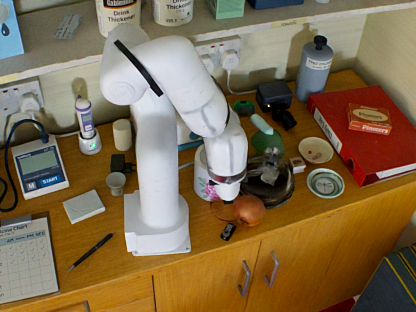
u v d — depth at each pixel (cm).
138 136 95.3
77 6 105.9
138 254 106.5
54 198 116.6
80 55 93.0
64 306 106.1
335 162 128.3
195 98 78.8
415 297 127.5
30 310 102.3
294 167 122.5
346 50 153.4
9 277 100.8
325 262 143.2
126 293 111.8
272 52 142.4
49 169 117.2
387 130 128.6
